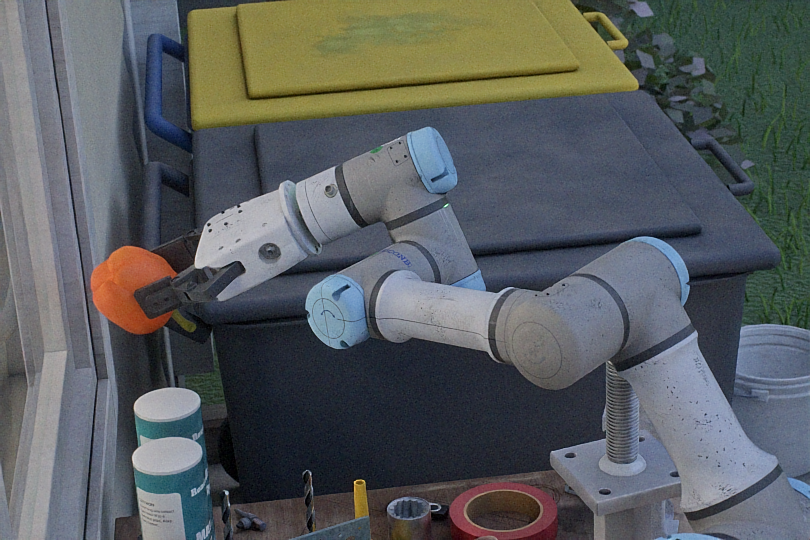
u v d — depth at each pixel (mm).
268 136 2441
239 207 1643
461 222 2112
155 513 1470
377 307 1468
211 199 2277
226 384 2080
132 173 3015
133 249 1634
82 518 1545
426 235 1559
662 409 1423
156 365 3102
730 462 1413
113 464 1763
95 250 1798
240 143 2474
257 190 2298
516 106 2507
